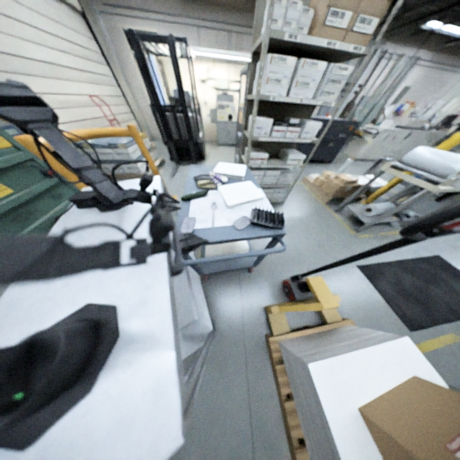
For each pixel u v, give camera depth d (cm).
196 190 74.1
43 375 17.8
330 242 148.0
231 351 78.8
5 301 29.5
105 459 17.3
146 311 30.0
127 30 157.5
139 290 33.1
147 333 27.2
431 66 371.2
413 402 38.6
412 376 46.9
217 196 70.7
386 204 153.5
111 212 54.0
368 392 43.8
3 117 23.9
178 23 263.7
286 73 80.9
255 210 53.5
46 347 19.9
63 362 19.6
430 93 431.9
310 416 48.2
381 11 66.0
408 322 94.0
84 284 33.3
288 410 58.4
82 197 52.7
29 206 112.0
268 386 69.4
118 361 24.0
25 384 17.0
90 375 22.0
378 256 137.2
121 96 302.2
